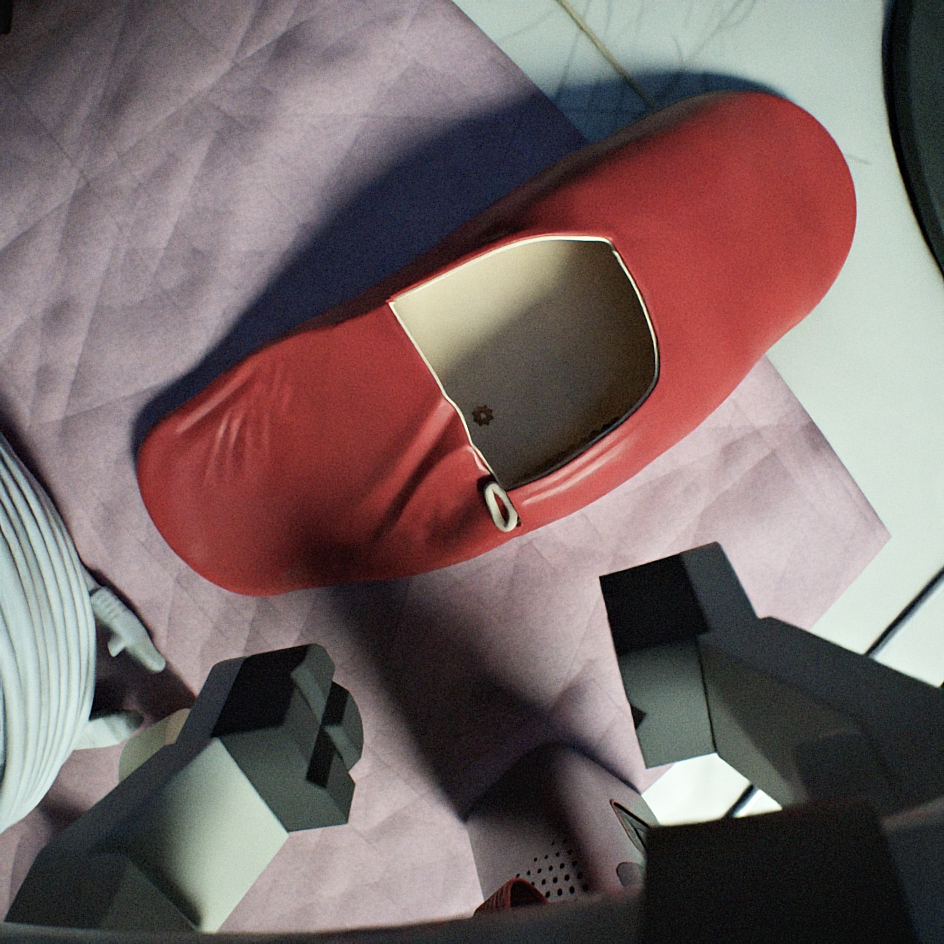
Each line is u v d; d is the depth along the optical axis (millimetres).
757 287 192
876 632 264
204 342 207
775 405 240
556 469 178
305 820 79
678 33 214
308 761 75
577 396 220
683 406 186
